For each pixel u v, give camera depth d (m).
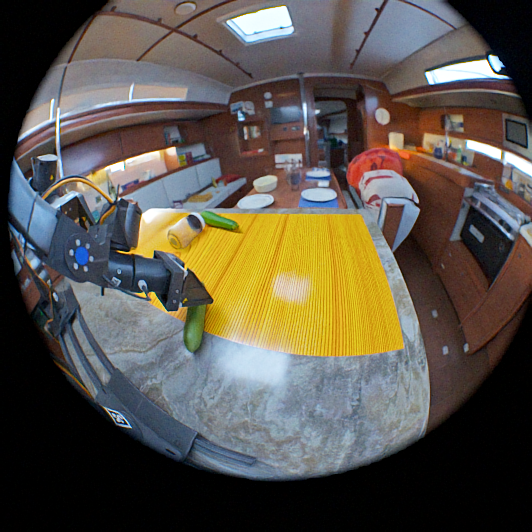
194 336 0.186
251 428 0.073
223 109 2.292
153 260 0.200
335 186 1.139
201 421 0.070
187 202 2.018
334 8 0.455
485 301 0.276
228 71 1.518
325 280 0.320
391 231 0.728
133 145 1.314
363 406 0.083
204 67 1.249
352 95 2.789
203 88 1.675
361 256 0.366
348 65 1.445
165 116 1.538
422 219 1.281
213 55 1.060
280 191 1.139
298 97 2.114
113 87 0.581
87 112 0.463
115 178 1.301
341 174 4.227
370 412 0.069
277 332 0.227
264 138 2.522
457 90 0.497
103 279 0.101
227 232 0.542
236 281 0.343
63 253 0.055
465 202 0.672
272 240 0.477
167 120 1.797
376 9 0.322
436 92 0.791
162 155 1.950
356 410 0.081
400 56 0.851
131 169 1.513
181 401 0.094
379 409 0.068
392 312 0.213
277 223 0.564
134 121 1.154
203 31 0.633
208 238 0.516
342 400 0.103
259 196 1.032
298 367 0.167
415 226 1.421
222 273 0.368
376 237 0.424
